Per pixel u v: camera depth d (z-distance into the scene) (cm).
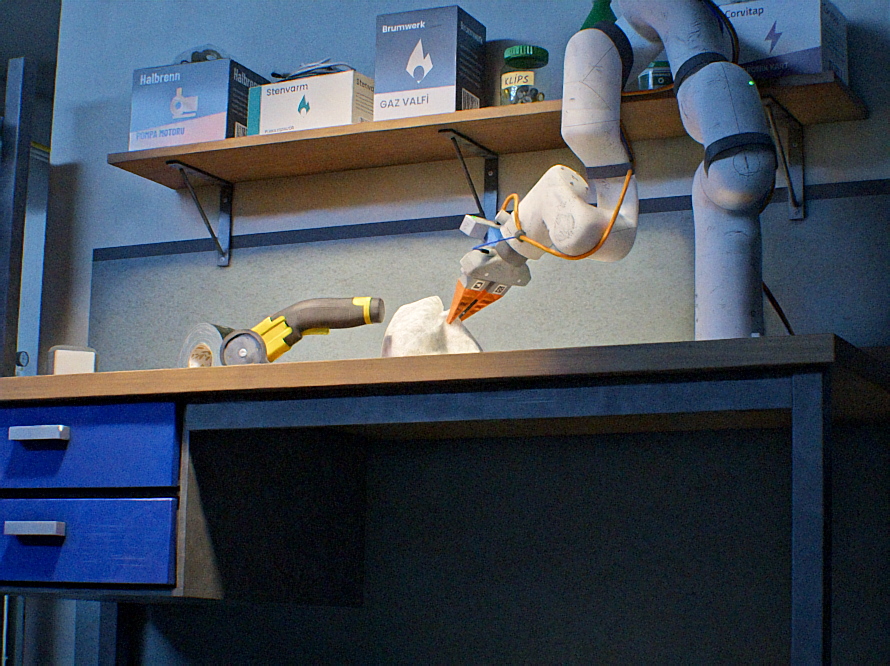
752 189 255.9
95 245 352.2
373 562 315.6
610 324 303.8
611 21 300.9
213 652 326.6
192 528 264.8
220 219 339.6
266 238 335.4
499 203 316.1
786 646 282.4
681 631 290.2
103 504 268.2
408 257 322.1
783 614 283.5
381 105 310.0
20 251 340.3
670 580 292.3
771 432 289.0
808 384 225.7
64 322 352.6
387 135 306.5
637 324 301.7
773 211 294.6
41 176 781.4
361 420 252.4
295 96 319.4
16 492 288.8
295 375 255.1
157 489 274.1
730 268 260.6
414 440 315.9
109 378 268.8
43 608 344.4
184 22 351.6
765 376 228.7
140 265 346.8
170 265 343.8
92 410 271.7
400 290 321.7
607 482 299.6
